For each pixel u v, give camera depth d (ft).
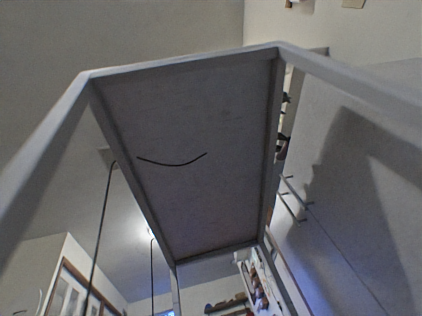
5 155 7.137
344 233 1.899
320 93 1.868
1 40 5.352
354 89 1.035
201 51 6.512
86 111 6.838
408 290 1.429
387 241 1.503
